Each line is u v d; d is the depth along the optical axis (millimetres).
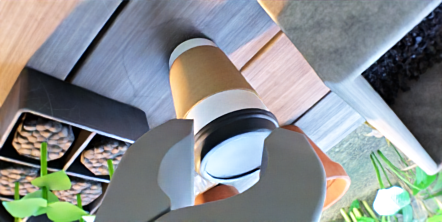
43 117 229
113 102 285
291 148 153
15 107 215
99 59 256
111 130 259
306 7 178
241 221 106
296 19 180
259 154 228
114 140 268
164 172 140
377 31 147
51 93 236
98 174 288
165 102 316
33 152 241
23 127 222
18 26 212
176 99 243
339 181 404
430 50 352
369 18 151
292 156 144
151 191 117
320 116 430
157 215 108
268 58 321
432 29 325
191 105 222
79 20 227
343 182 395
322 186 124
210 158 214
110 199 112
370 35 149
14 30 213
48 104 226
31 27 216
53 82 245
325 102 411
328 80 158
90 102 263
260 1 204
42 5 209
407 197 2382
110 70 268
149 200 113
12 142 248
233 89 222
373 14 150
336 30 162
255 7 272
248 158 228
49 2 209
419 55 351
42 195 210
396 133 226
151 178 123
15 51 224
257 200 115
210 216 108
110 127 261
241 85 227
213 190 464
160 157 136
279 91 363
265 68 329
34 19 213
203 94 221
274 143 157
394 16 143
